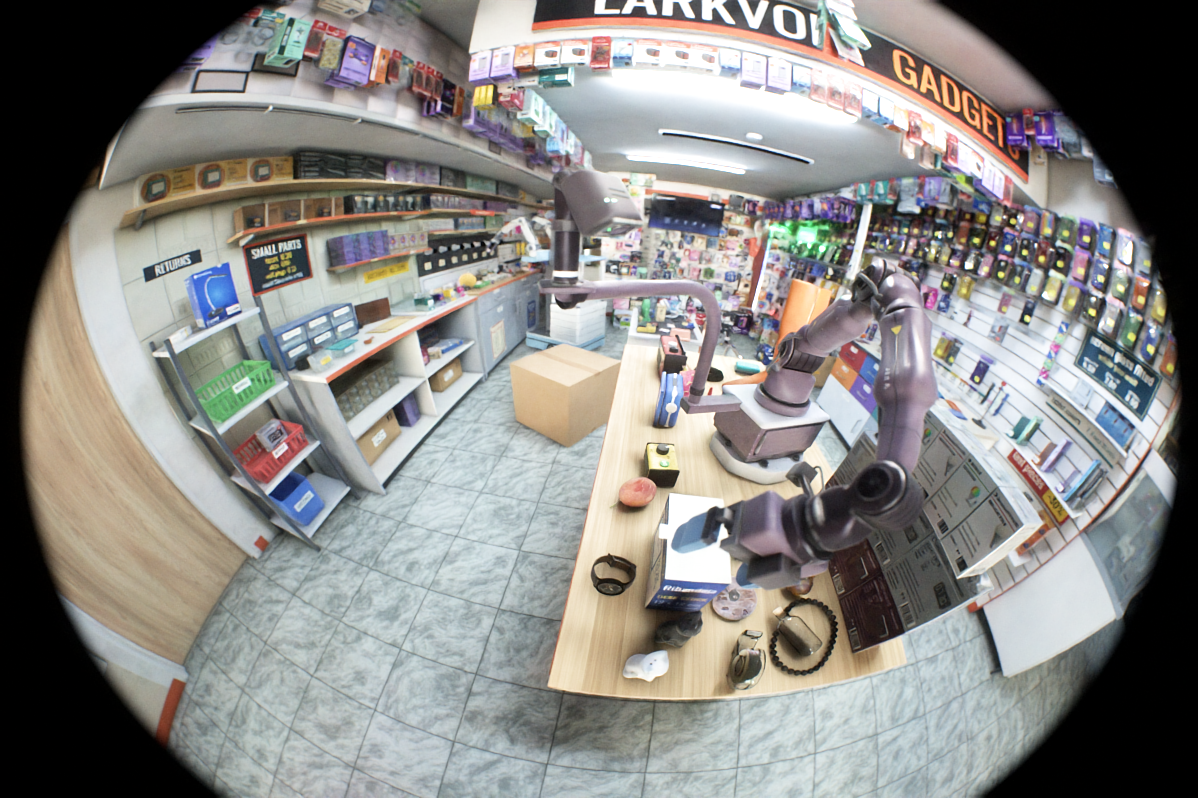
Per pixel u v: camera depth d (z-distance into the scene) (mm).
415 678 783
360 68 364
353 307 1557
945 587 209
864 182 1614
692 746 624
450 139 1177
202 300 534
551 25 464
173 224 341
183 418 650
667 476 628
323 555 1163
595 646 364
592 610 415
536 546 1423
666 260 5035
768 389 624
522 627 1062
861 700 644
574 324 3000
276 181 652
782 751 536
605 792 459
